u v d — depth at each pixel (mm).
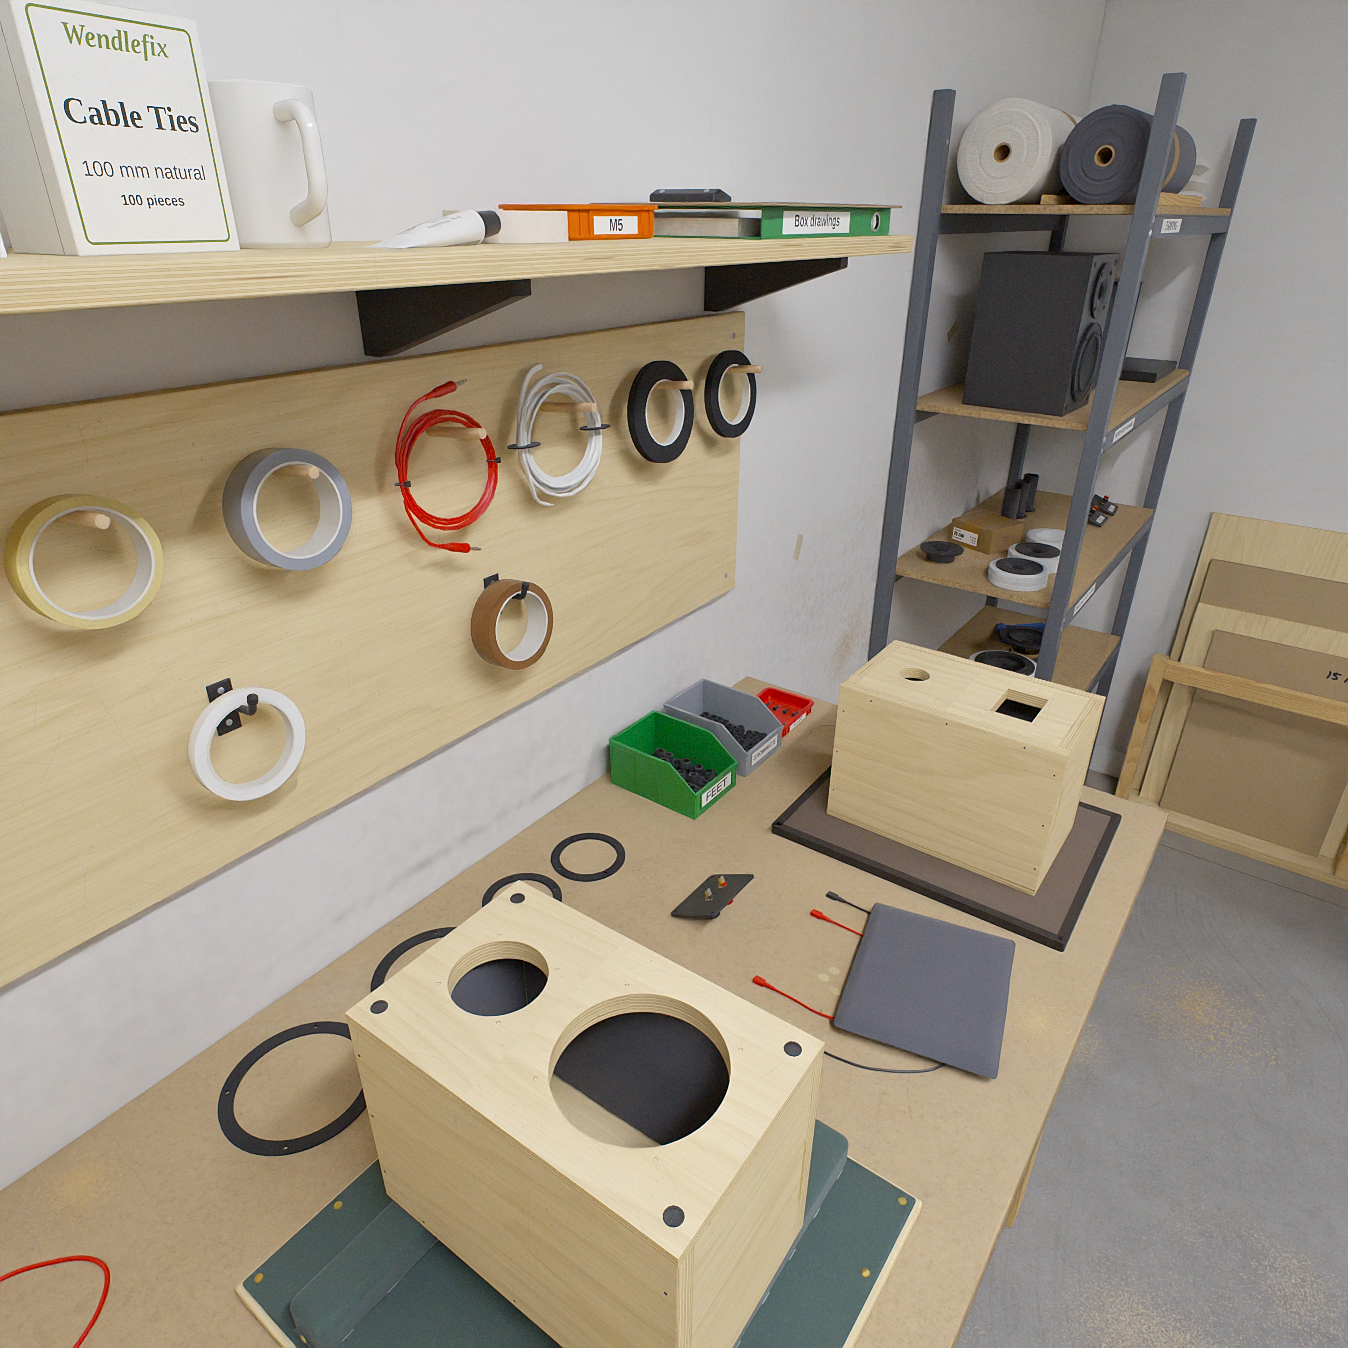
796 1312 665
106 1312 677
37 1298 686
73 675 679
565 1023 607
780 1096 558
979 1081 862
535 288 969
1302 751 2420
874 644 2068
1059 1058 886
